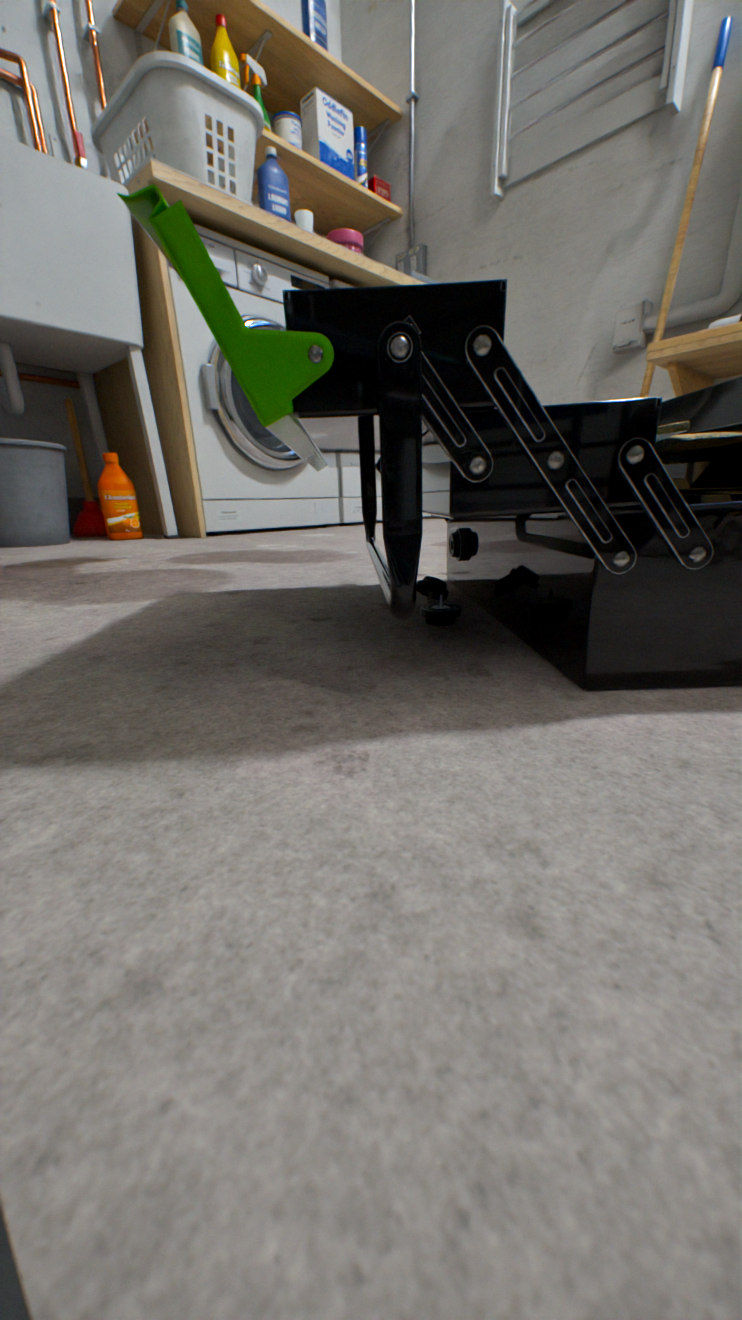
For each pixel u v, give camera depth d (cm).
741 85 146.1
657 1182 8.8
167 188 133.5
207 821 18.1
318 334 22.6
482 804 18.5
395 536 24.9
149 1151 9.3
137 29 174.8
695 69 151.9
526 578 36.6
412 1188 8.7
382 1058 10.6
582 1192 8.7
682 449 43.0
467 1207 8.5
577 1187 8.7
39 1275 8.0
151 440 147.0
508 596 40.9
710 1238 8.1
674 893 14.5
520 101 180.6
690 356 131.4
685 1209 8.5
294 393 23.3
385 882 15.0
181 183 133.5
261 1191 8.8
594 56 163.7
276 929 13.6
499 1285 7.7
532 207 189.2
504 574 41.7
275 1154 9.2
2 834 18.0
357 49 224.7
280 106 209.2
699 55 150.6
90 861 16.4
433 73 204.3
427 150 212.4
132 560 100.2
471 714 26.0
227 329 22.5
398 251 231.5
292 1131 9.5
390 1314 7.5
